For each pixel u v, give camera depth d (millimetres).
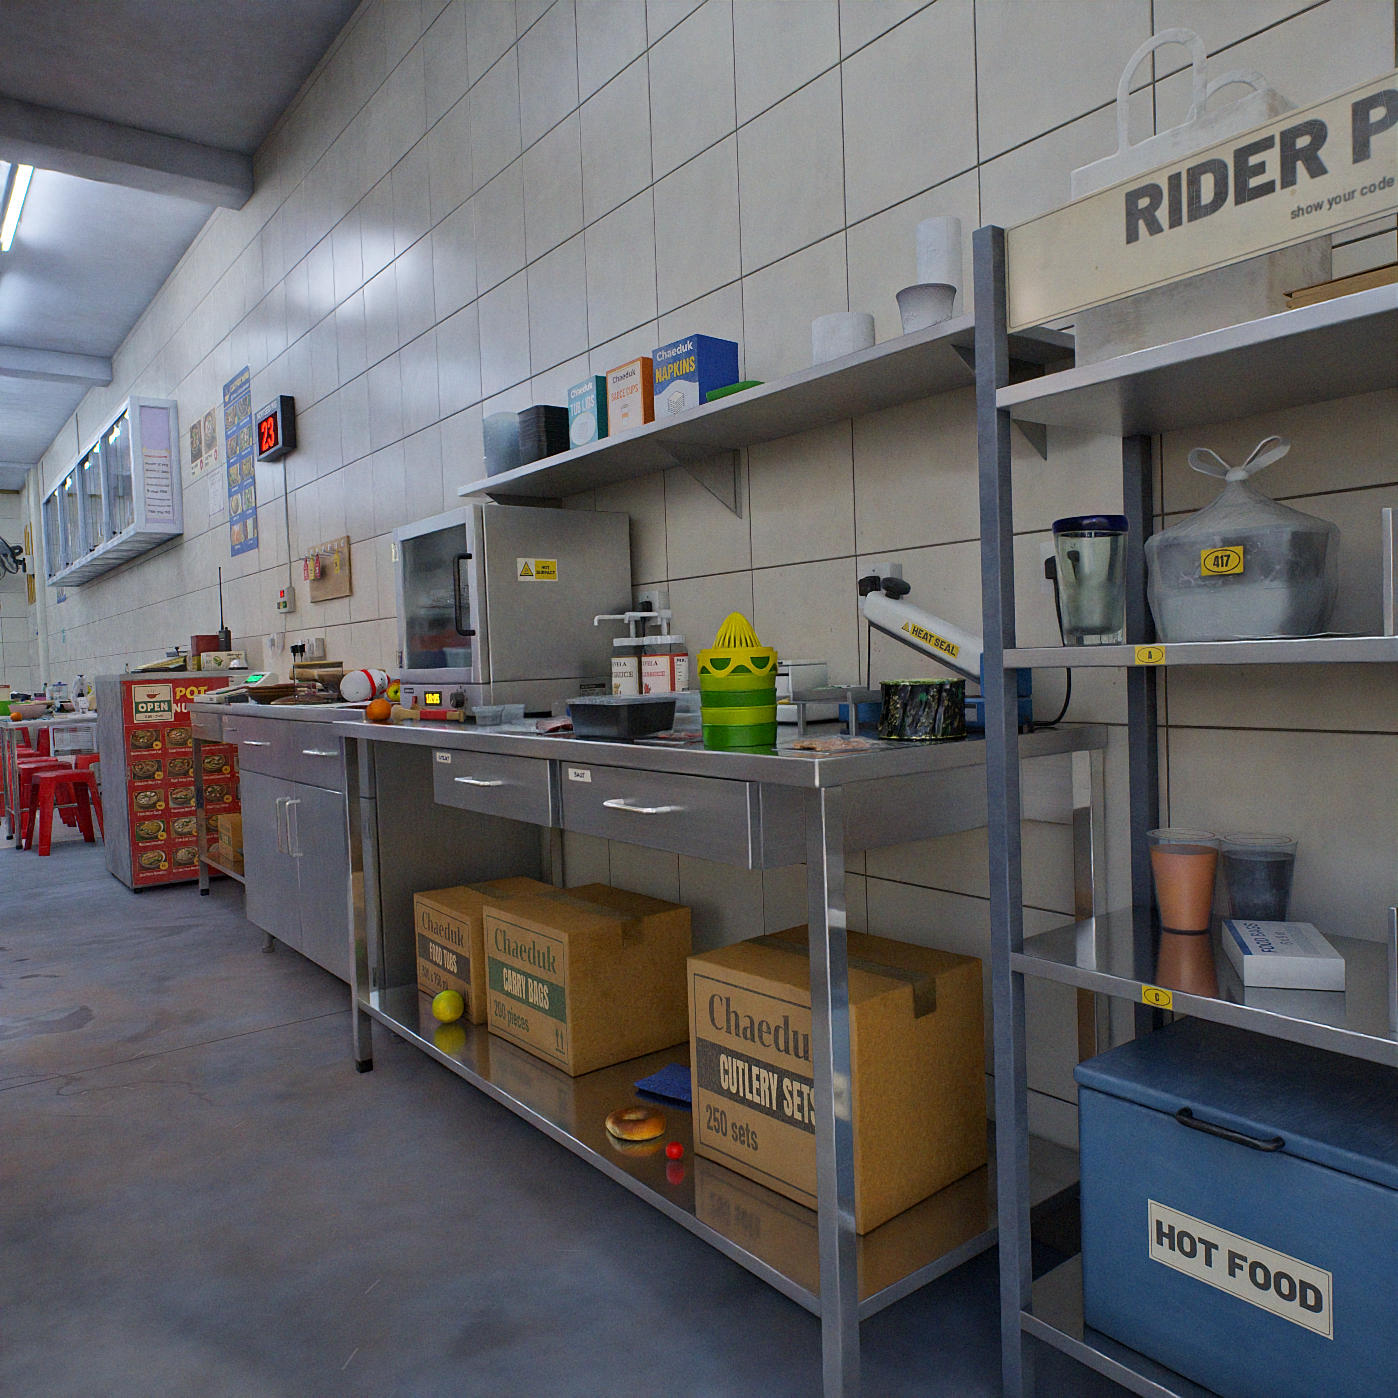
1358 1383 1079
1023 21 1676
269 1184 2069
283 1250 1831
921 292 1578
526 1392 1453
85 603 9508
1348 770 1359
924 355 1598
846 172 1990
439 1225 1894
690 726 1914
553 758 1749
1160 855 1412
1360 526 1334
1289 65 1372
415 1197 1997
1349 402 1337
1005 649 1333
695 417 1966
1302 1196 1113
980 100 1747
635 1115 1838
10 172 4967
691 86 2340
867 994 1499
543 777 1803
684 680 2287
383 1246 1832
